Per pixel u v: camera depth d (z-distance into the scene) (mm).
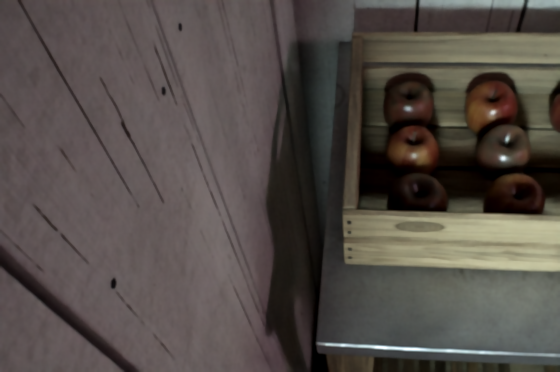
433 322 676
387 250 685
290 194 988
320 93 1109
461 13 909
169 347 381
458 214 613
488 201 693
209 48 462
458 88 862
